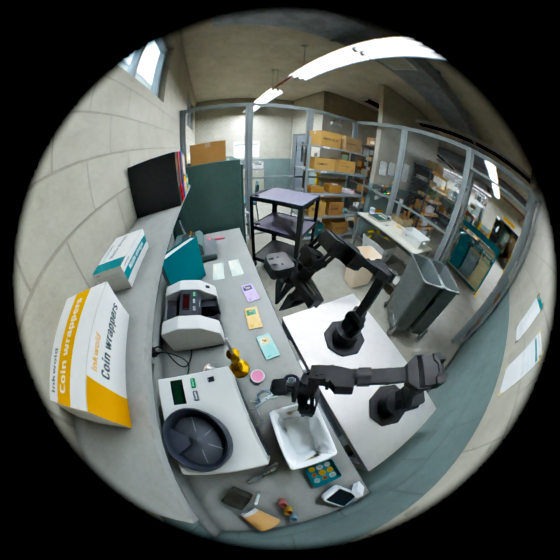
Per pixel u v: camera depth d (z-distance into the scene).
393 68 0.508
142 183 0.590
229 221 1.643
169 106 0.869
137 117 0.407
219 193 1.424
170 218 0.643
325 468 0.373
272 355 0.763
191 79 1.287
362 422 0.528
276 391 0.433
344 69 1.182
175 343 0.671
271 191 2.135
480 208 4.483
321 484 0.305
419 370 0.334
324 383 0.386
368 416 0.546
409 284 1.557
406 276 1.677
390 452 0.383
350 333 0.776
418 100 1.250
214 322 0.740
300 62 1.172
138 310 0.293
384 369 0.362
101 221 0.360
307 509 0.206
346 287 2.429
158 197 0.680
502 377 0.205
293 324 0.915
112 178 0.385
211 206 1.473
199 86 1.723
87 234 0.281
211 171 1.262
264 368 0.720
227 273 1.166
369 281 2.546
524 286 0.354
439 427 0.406
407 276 1.650
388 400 0.527
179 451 0.257
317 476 0.346
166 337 0.628
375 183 2.765
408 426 0.462
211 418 0.356
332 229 3.204
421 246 1.801
